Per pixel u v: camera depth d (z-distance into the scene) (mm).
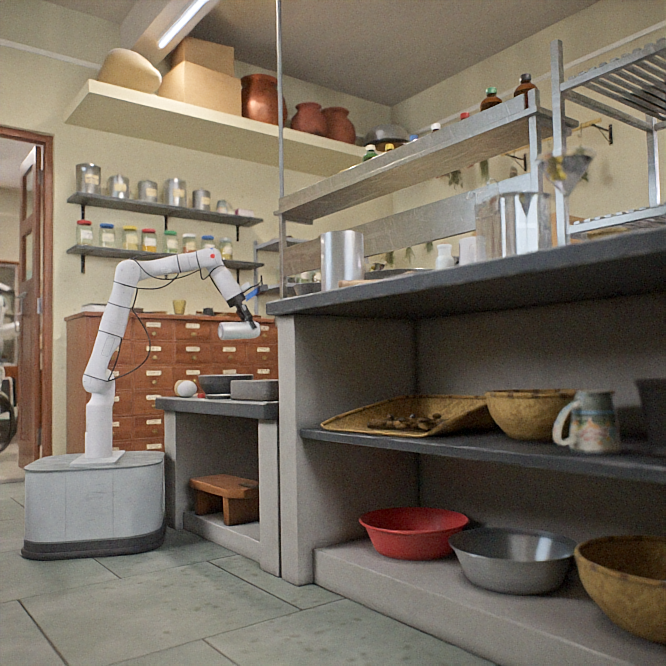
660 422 1127
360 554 1783
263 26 4339
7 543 2372
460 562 1537
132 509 2201
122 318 2374
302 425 1857
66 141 4034
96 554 2155
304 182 5110
